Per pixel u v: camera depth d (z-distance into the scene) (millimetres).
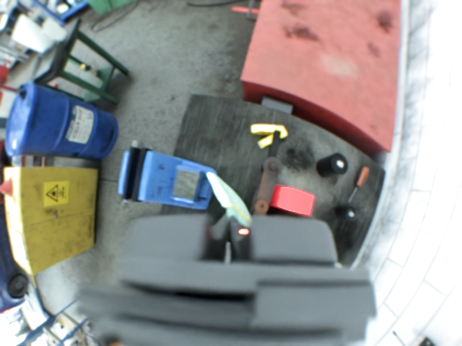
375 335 239
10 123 504
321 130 295
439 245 102
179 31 658
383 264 282
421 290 138
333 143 298
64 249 1289
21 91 380
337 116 253
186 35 678
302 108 313
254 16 432
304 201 299
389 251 265
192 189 349
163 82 964
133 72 944
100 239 1746
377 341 224
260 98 355
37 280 2806
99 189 1514
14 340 4595
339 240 391
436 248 110
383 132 202
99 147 1171
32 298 3044
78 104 735
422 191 142
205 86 923
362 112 208
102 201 1557
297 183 377
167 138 1178
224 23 544
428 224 133
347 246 388
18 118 476
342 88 199
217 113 358
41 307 3066
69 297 2482
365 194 314
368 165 278
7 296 2132
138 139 1231
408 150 161
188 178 342
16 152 549
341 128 297
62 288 2458
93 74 731
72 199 1201
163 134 1170
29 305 3734
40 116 507
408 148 159
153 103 1068
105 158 1369
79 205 1310
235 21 509
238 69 789
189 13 514
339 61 153
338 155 252
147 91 1024
